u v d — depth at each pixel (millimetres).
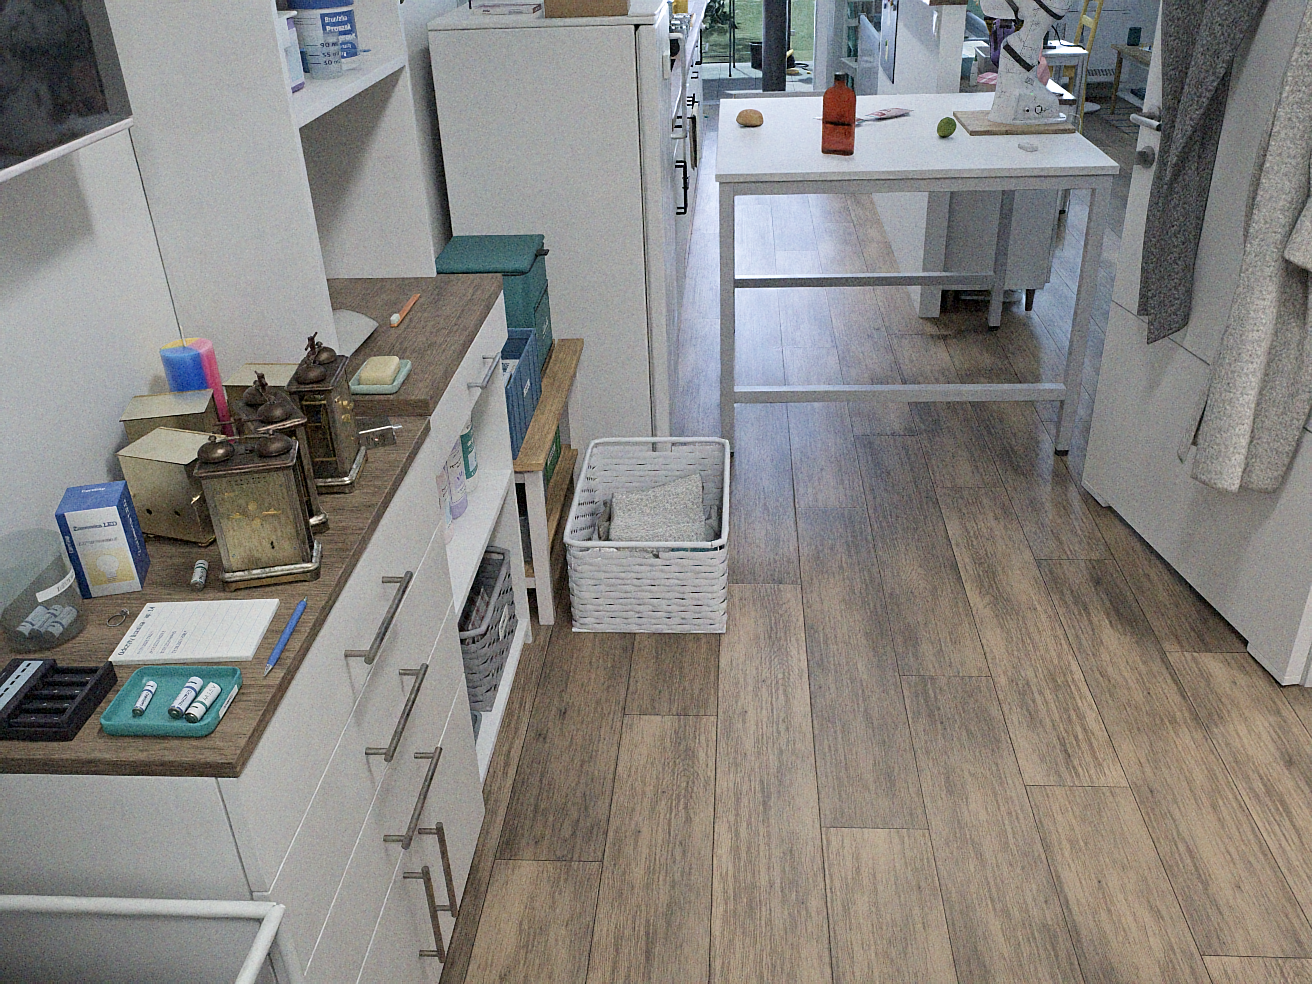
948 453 3412
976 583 2799
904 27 4809
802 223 5630
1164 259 2489
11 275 1298
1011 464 3337
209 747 1066
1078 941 1871
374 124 2089
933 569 2861
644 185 2977
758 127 3525
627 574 2585
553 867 2048
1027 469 3307
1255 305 2109
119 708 1111
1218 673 2463
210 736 1080
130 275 1549
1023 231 4265
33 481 1338
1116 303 2907
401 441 1630
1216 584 2601
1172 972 1813
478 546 2153
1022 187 2997
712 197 6130
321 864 1277
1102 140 7006
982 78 4378
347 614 1361
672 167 3440
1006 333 4248
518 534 2502
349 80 1782
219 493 1246
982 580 2810
